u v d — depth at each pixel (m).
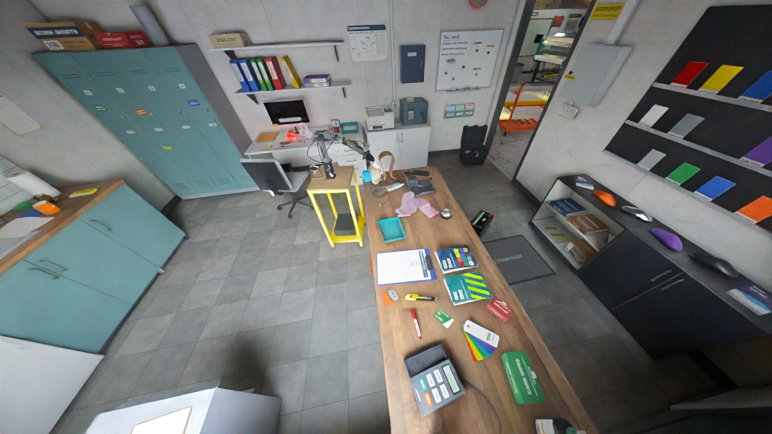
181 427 0.883
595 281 1.935
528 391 0.728
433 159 3.958
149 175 2.841
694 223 1.487
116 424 0.898
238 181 3.191
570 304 1.926
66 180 2.056
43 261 1.477
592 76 1.881
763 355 1.287
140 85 2.219
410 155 3.421
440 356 0.857
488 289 1.052
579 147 2.207
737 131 1.245
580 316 1.847
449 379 0.779
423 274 1.145
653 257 1.492
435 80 3.128
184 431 0.875
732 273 1.286
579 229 2.045
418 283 1.112
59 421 1.450
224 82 2.696
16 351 1.305
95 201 1.787
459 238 1.329
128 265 1.966
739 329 1.166
